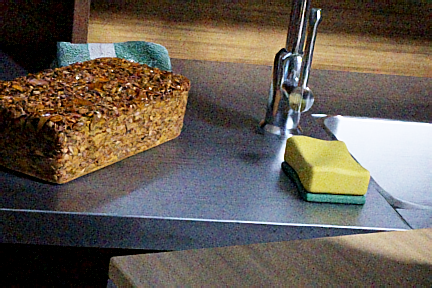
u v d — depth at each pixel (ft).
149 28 4.358
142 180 2.983
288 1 4.393
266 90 4.091
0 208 2.673
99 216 2.716
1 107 2.847
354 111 3.949
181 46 4.411
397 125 3.889
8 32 4.283
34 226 2.703
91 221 2.719
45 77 3.145
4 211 2.673
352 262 2.348
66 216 2.703
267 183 3.081
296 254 2.353
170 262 2.235
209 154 3.272
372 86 4.350
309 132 3.622
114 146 3.032
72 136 2.834
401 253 2.430
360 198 2.989
